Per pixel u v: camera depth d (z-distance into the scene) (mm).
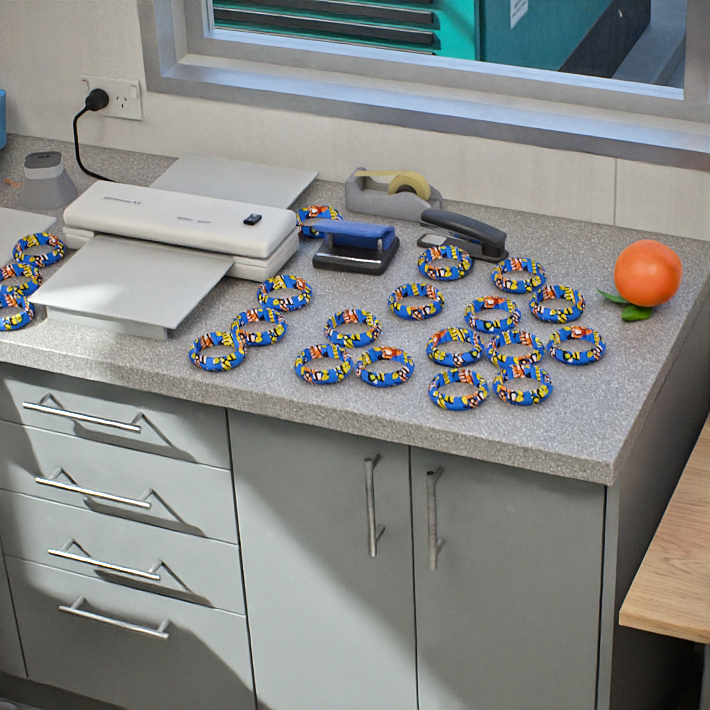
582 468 2478
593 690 2735
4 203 3149
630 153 2911
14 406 2902
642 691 2973
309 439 2695
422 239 2957
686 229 2946
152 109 3236
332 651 2908
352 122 3089
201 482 2827
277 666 2977
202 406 2744
